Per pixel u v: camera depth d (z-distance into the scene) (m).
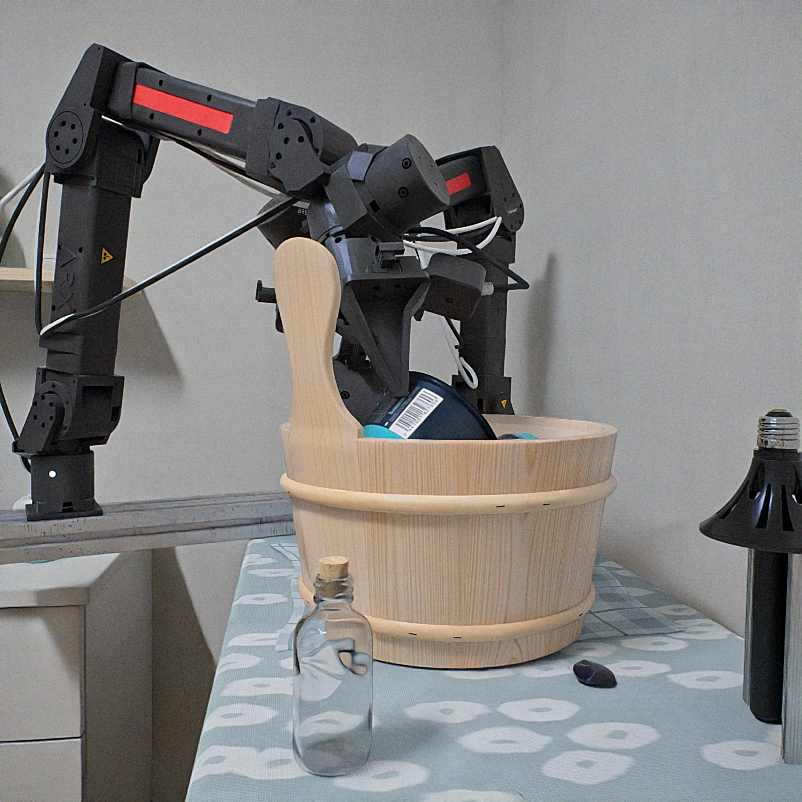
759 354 0.604
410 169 0.533
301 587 0.536
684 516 0.717
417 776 0.345
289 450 0.511
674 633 0.540
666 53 0.757
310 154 0.563
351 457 0.457
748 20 0.622
